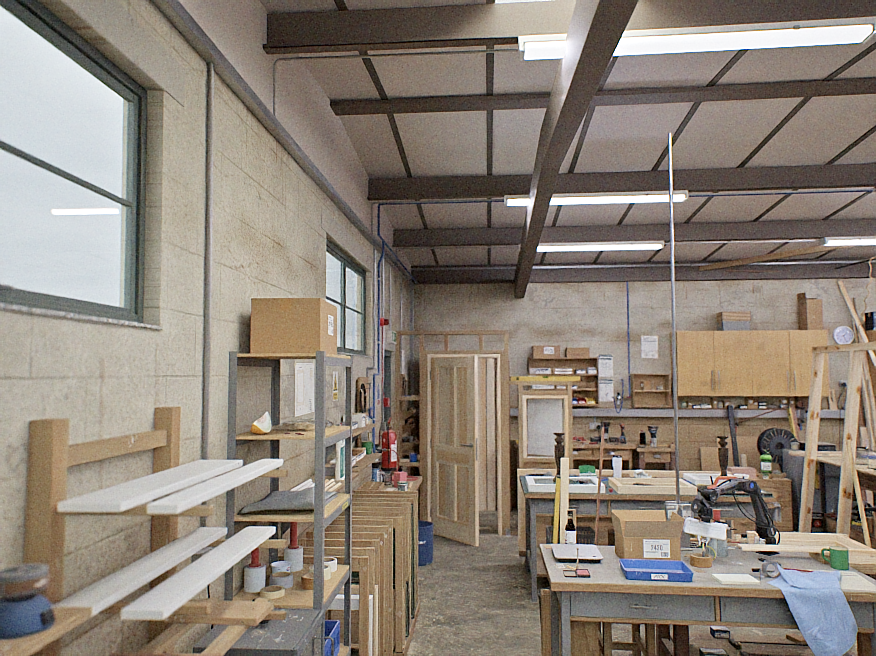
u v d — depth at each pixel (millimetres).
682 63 4143
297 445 3868
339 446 4013
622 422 9281
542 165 4590
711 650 3854
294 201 3843
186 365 2457
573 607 3216
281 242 3594
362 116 5016
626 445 8679
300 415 3933
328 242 4897
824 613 3064
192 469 2076
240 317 2992
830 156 5753
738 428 9150
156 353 2237
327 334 3090
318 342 2925
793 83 4473
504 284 9524
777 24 3108
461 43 3276
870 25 3067
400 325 8398
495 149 5599
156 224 2284
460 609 5303
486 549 7094
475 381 7281
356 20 3356
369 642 3449
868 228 7403
